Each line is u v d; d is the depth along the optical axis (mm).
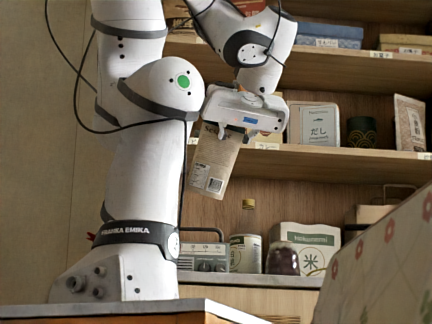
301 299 1979
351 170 2393
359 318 773
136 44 1365
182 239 2406
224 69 2456
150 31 1359
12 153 2424
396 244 753
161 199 1286
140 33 1352
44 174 2419
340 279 935
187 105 1274
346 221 2435
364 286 805
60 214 2392
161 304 1055
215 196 1976
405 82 2515
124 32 1347
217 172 1978
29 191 2399
